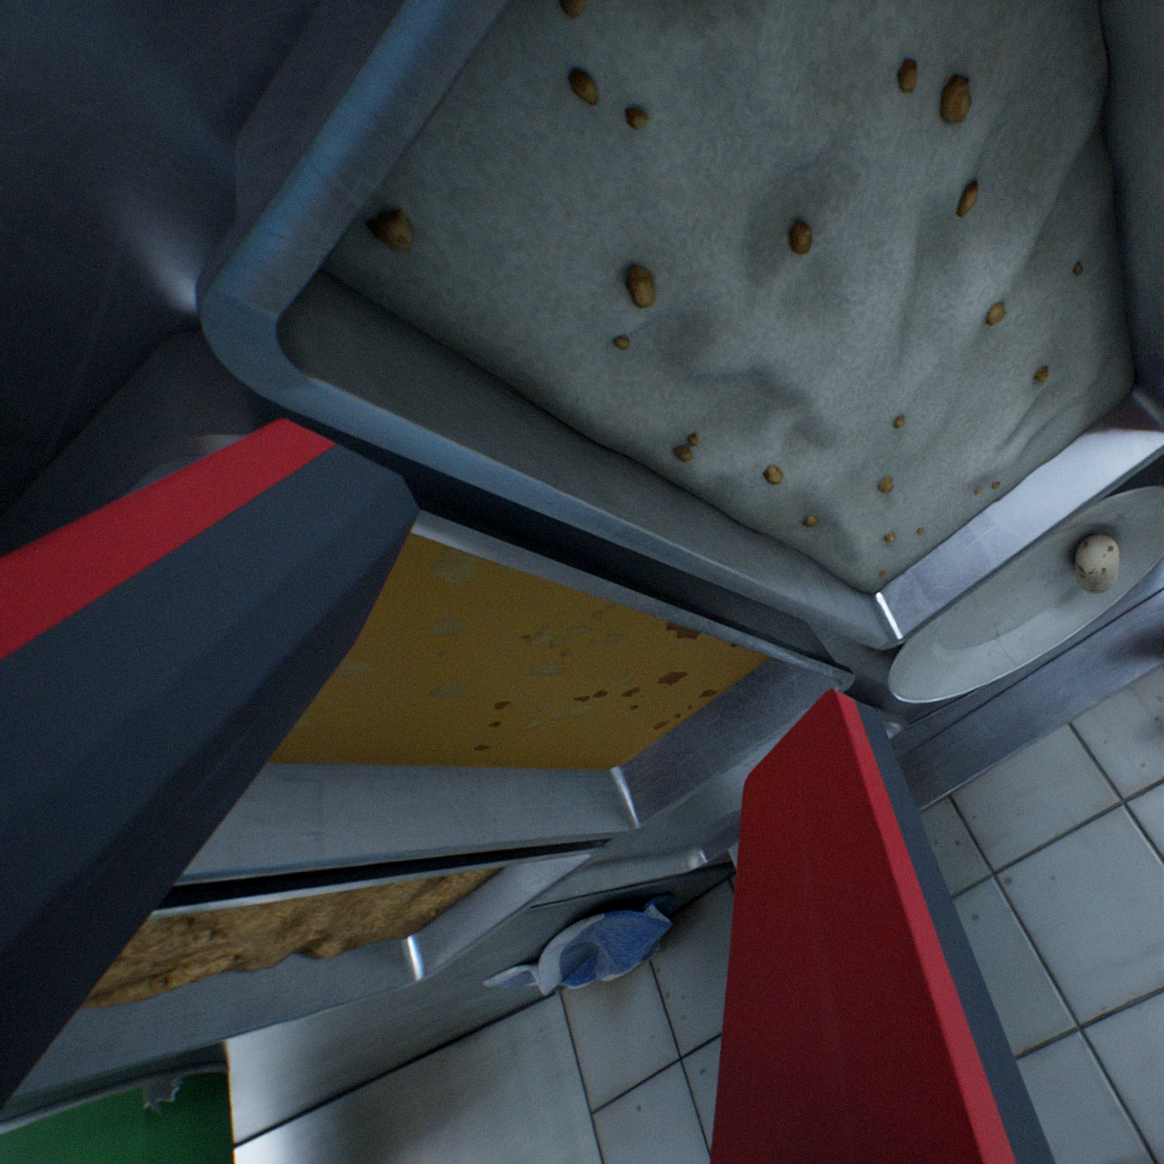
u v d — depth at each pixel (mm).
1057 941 636
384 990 378
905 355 192
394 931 373
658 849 549
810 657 272
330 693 215
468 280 127
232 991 331
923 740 689
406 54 83
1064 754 658
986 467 256
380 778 255
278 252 92
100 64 105
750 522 216
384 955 385
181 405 120
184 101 111
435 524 136
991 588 409
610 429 161
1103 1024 611
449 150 113
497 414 138
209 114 113
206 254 126
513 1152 791
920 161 144
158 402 123
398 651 212
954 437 236
